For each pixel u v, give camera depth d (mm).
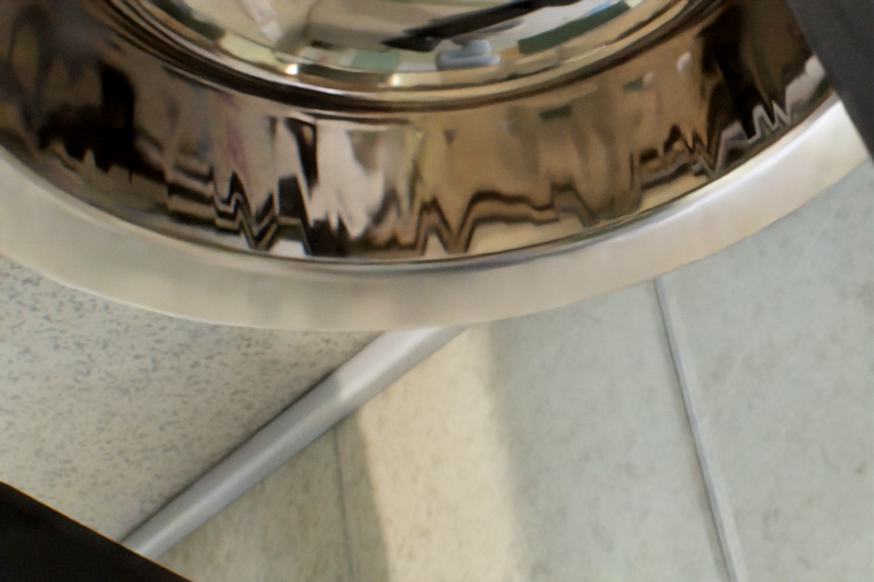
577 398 287
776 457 245
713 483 253
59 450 337
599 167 207
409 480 322
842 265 247
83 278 153
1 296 258
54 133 146
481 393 311
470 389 314
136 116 166
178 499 392
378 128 204
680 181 201
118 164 158
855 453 233
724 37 207
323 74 201
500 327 312
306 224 185
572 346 293
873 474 229
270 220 180
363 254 188
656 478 264
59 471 350
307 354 332
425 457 320
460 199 202
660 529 260
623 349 281
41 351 285
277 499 365
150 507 398
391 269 190
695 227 202
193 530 399
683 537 255
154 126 169
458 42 213
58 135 147
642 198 202
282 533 359
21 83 141
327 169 193
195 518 389
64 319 275
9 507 78
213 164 176
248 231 176
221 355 317
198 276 168
